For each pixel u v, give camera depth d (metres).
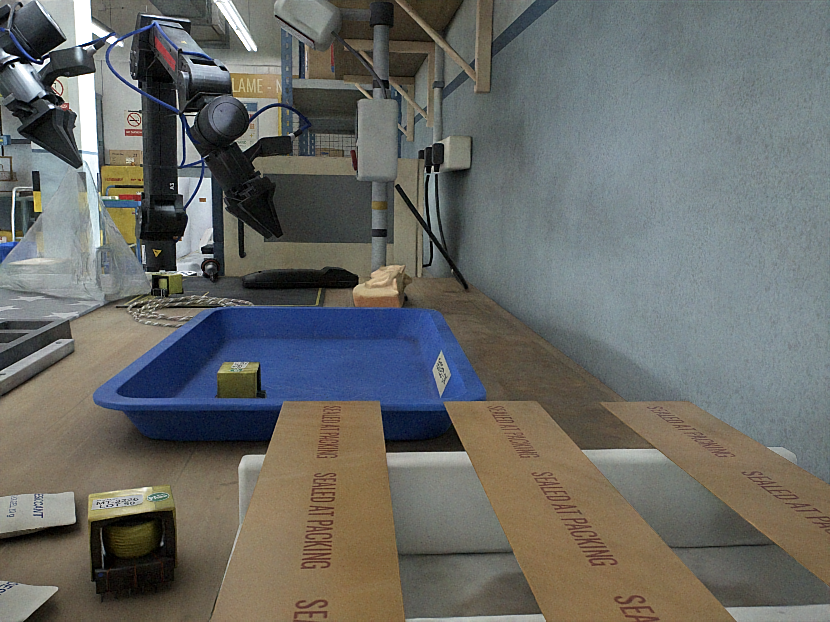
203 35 8.861
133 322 0.882
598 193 0.720
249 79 9.576
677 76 0.551
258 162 1.473
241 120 1.077
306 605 0.192
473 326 0.895
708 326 0.503
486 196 1.276
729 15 0.477
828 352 0.379
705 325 0.507
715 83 0.495
